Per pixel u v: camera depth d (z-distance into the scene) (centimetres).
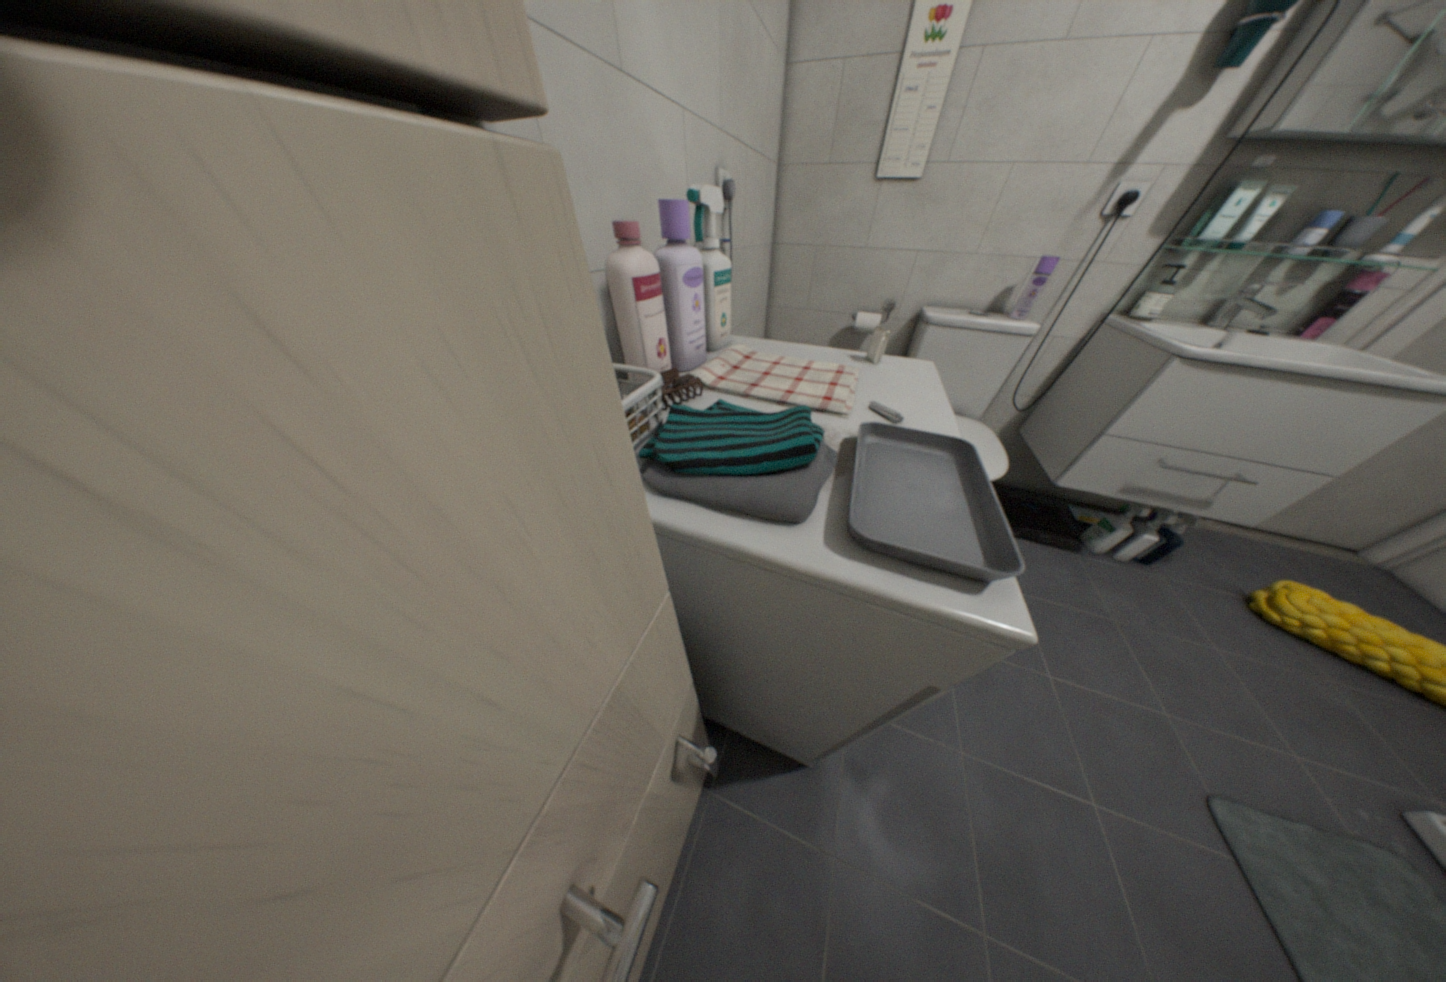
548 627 9.4
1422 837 64.4
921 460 35.3
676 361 53.7
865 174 108.6
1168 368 82.1
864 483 32.0
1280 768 75.4
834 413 44.1
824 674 36.1
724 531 27.2
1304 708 85.4
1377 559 124.1
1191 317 101.2
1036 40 80.1
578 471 9.0
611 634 13.2
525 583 8.2
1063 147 89.7
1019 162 94.5
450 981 8.9
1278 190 76.7
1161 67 75.8
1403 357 93.8
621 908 26.6
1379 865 61.5
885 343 58.0
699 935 57.3
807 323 146.6
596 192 46.3
